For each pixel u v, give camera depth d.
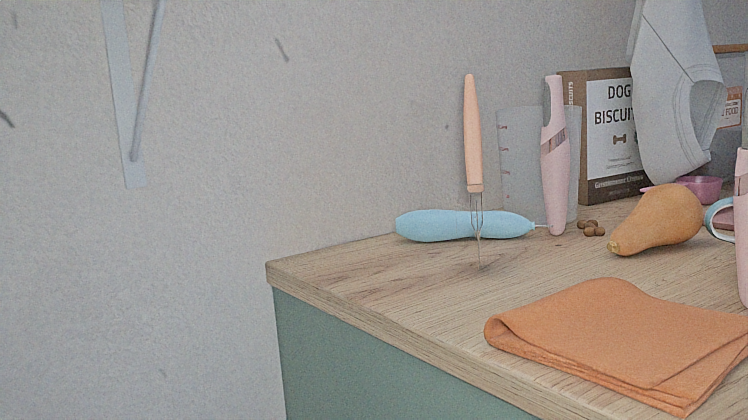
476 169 0.674
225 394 0.797
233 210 0.773
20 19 0.628
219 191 0.760
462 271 0.706
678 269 0.662
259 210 0.791
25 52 0.634
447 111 0.929
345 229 0.861
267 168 0.790
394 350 0.610
